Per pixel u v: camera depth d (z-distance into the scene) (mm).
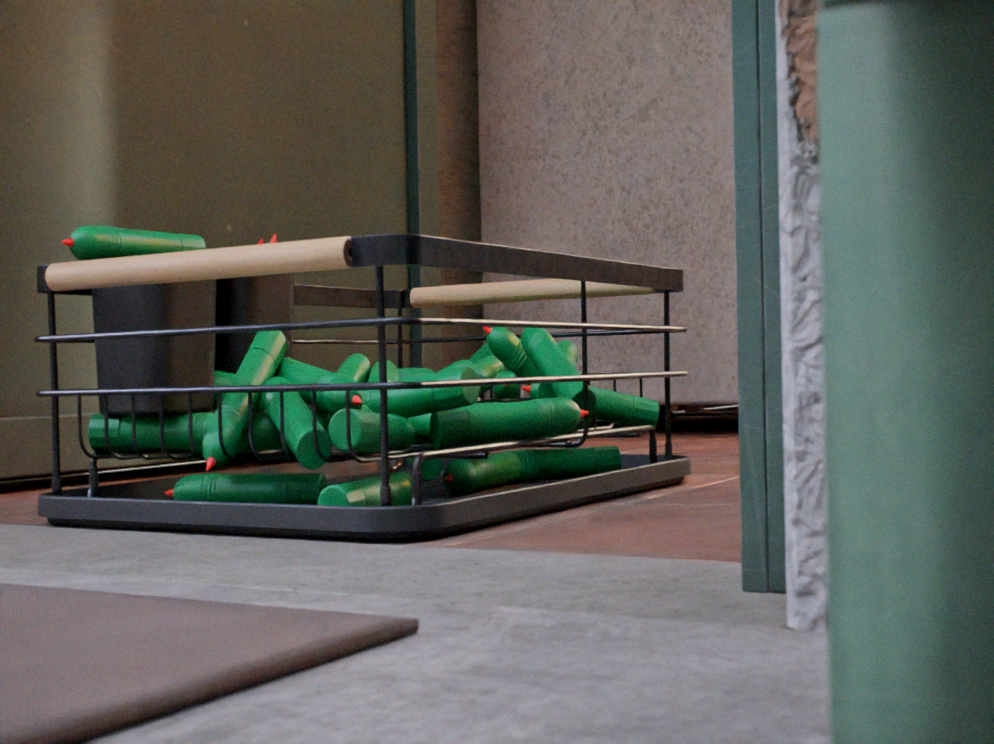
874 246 210
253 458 859
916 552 207
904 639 208
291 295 1033
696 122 1847
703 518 849
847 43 212
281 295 1022
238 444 858
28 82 1221
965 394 203
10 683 408
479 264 828
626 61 1900
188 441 932
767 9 560
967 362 203
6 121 1201
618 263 1002
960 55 203
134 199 1326
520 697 397
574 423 931
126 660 437
